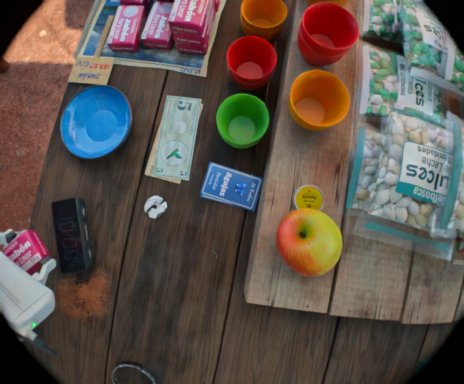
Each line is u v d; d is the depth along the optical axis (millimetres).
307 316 386
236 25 448
